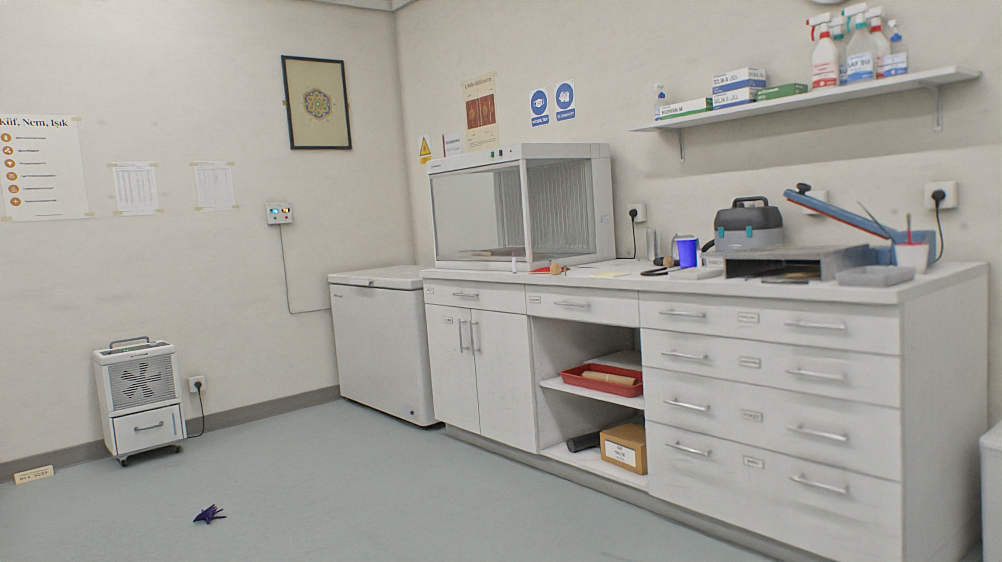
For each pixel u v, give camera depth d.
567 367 3.049
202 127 3.944
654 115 3.091
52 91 3.483
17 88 3.392
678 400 2.319
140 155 3.748
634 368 2.875
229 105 4.034
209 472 3.333
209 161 3.974
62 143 3.518
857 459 1.863
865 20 2.216
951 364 1.974
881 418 1.799
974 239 2.177
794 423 1.995
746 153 2.759
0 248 3.374
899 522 1.796
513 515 2.617
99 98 3.615
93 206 3.617
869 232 2.217
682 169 3.010
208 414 4.025
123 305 3.724
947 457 1.983
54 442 3.548
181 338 3.917
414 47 4.550
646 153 3.153
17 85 3.391
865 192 2.419
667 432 2.374
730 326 2.123
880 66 2.260
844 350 1.861
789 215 2.650
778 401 2.027
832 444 1.913
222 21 3.991
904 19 2.254
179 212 3.884
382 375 3.970
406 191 4.814
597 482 2.778
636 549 2.293
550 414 2.994
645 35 3.074
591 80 3.361
